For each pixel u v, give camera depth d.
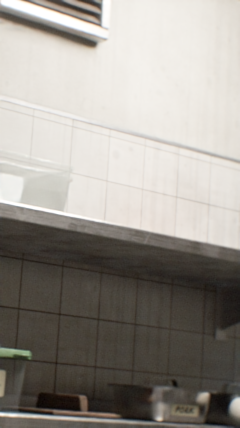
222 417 1.881
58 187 1.954
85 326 1.957
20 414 1.534
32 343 1.883
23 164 1.913
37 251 1.849
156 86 2.132
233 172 2.234
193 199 2.156
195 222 2.152
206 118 2.207
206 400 1.814
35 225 1.565
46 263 1.920
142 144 2.089
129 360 2.011
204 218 2.169
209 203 2.182
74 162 1.983
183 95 2.175
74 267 1.957
